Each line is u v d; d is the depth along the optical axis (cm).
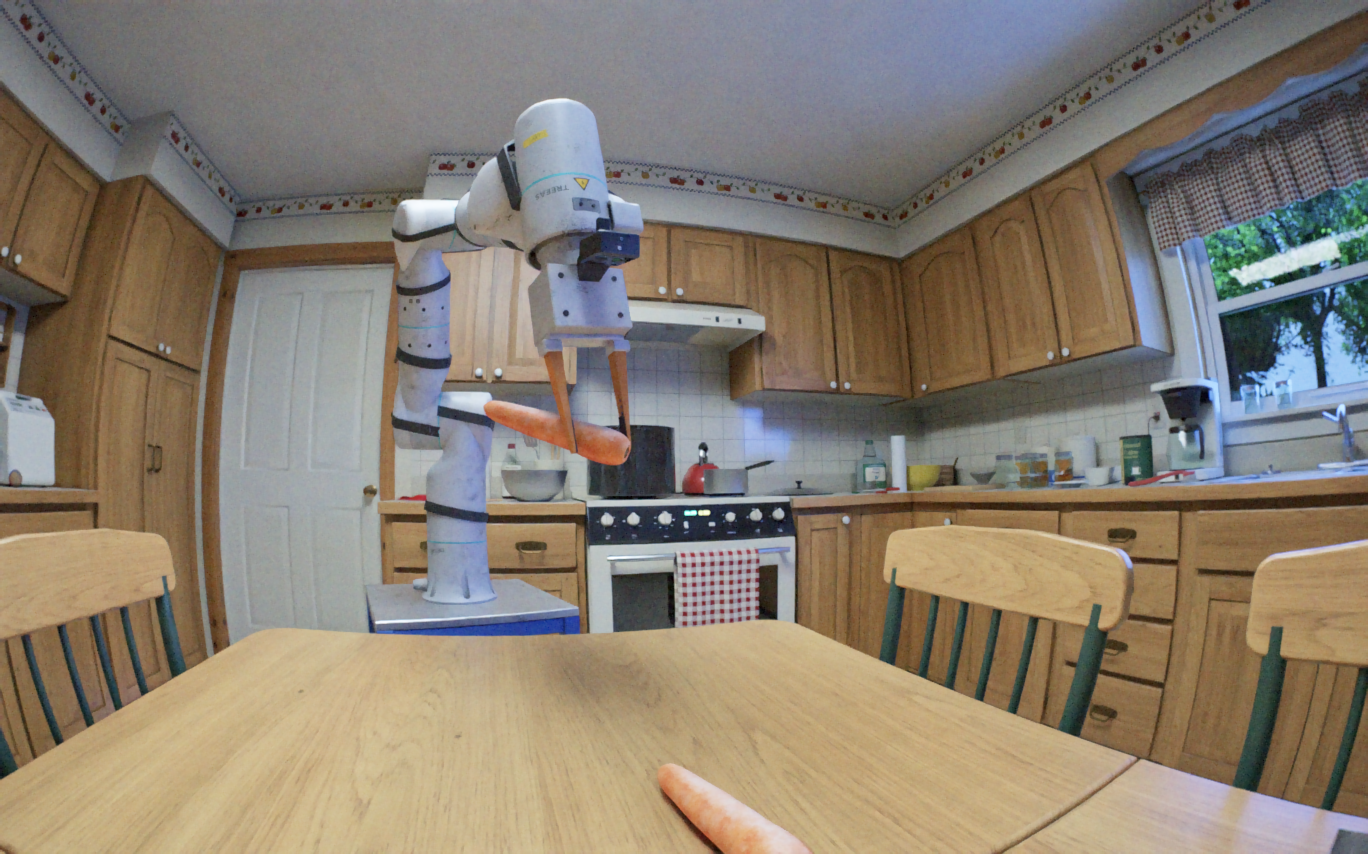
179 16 89.7
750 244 249.1
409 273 91.9
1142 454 140.7
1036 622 46.4
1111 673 121.1
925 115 187.0
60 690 80.6
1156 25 98.3
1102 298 153.1
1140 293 142.6
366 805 28.1
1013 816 25.0
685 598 182.6
